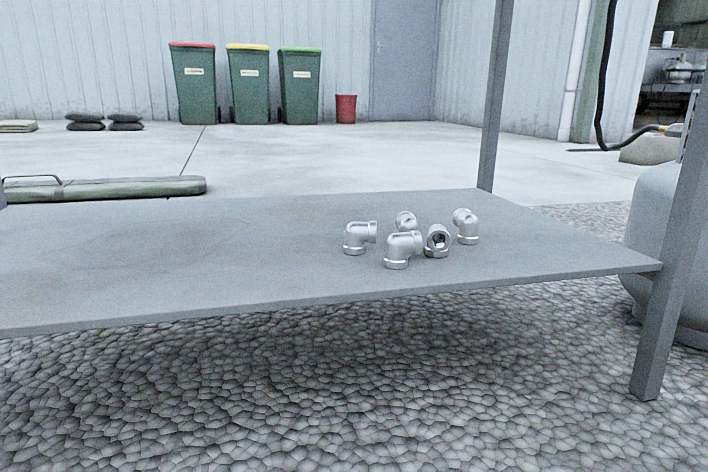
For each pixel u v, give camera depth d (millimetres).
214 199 954
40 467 565
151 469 564
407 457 588
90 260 613
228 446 601
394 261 598
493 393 716
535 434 633
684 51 5704
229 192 2025
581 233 772
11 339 842
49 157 2859
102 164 2656
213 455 586
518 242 720
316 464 575
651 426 654
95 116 4446
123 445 600
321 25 6121
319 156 3141
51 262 604
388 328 902
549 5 4465
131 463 572
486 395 710
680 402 706
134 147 3393
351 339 860
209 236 720
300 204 928
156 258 625
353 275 580
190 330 882
